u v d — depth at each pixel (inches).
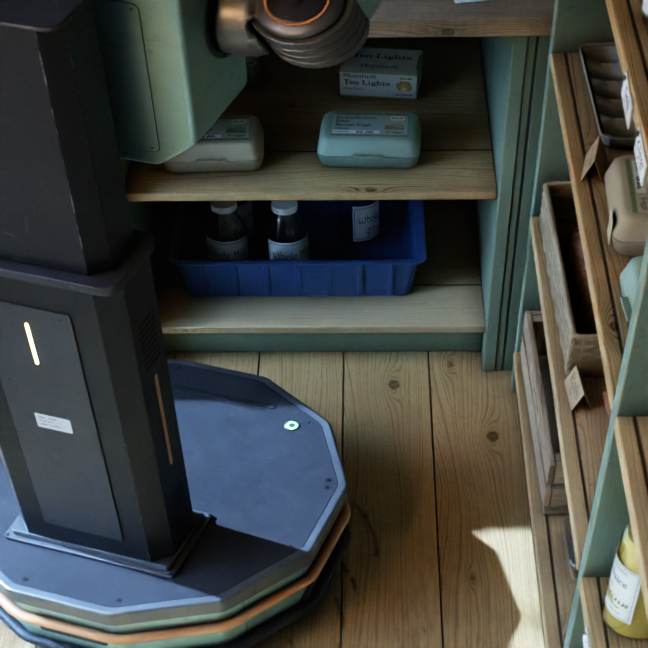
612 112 80.27
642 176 57.48
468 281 112.23
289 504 89.71
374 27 85.83
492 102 101.53
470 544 99.18
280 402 96.07
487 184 98.52
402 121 99.60
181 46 61.64
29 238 67.17
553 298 89.14
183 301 111.18
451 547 99.02
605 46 84.12
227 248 109.58
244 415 95.27
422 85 107.31
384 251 114.85
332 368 111.82
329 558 93.89
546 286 90.31
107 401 74.34
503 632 93.93
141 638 86.39
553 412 100.91
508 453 105.14
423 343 112.28
